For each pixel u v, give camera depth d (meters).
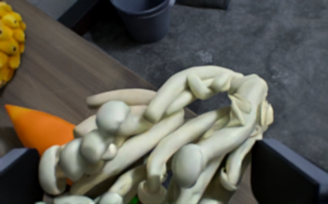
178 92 0.096
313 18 1.322
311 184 0.064
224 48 1.301
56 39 0.305
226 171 0.095
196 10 1.402
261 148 0.092
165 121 0.096
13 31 0.262
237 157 0.093
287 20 1.331
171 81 0.095
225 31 1.338
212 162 0.087
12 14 0.265
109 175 0.089
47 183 0.081
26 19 0.320
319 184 0.064
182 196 0.087
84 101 0.272
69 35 0.305
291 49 1.268
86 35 1.402
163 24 1.246
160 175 0.085
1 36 0.248
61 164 0.079
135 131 0.087
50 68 0.291
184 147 0.071
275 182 0.083
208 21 1.369
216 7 1.398
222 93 1.214
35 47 0.303
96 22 1.429
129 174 0.096
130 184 0.093
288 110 1.158
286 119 1.144
